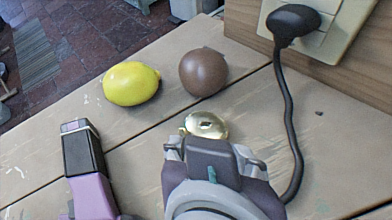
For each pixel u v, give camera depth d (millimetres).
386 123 199
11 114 1719
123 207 266
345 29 186
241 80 287
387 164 185
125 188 278
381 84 192
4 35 2835
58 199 314
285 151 222
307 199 195
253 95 269
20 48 2355
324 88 238
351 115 214
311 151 213
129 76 312
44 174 352
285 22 205
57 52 1937
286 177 211
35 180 354
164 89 336
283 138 229
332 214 183
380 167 186
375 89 198
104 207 237
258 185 109
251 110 260
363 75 200
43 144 392
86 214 242
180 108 305
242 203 90
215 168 108
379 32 172
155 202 252
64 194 314
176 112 305
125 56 1474
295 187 200
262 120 248
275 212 97
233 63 306
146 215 249
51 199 319
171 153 173
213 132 256
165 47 386
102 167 289
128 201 267
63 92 1567
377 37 175
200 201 99
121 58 1480
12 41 2586
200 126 268
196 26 380
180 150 186
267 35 260
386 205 174
